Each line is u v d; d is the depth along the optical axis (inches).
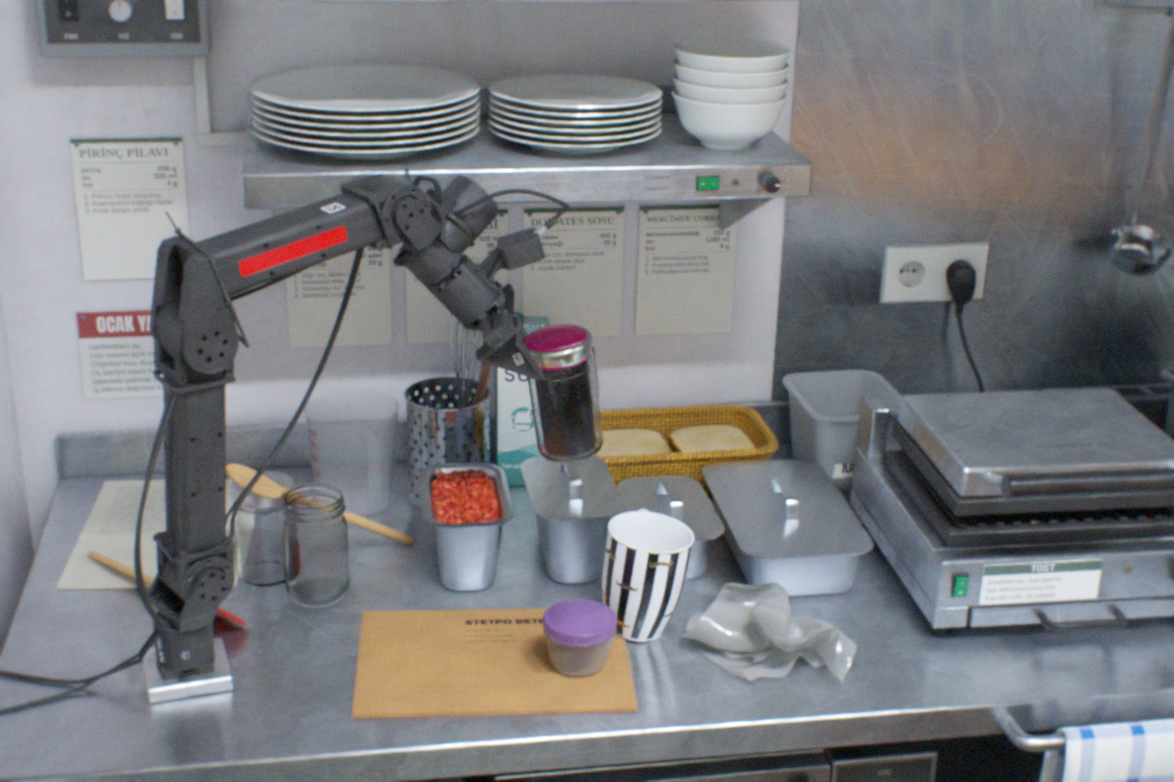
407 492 83.21
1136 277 90.51
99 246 80.28
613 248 84.77
